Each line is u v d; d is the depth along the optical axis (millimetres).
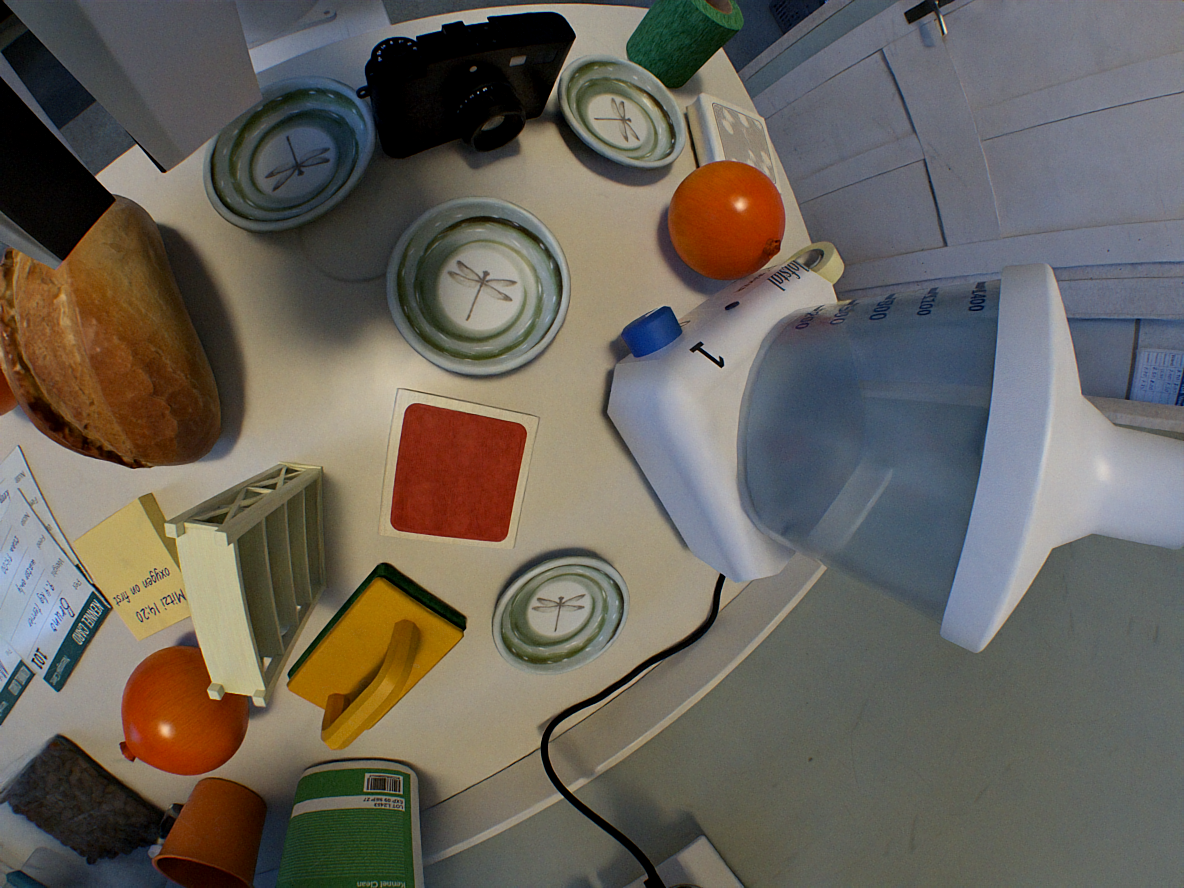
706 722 224
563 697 245
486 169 164
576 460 217
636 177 201
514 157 168
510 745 232
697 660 267
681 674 261
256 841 108
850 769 141
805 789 146
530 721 236
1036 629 125
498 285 172
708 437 151
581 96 166
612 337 214
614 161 174
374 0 139
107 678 87
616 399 186
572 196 187
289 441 146
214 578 72
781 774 162
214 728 91
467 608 201
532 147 171
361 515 168
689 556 271
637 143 188
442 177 155
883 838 95
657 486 207
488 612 208
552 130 173
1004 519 52
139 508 99
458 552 194
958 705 130
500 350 175
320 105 107
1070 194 328
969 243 648
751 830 138
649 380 157
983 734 105
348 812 133
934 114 515
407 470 153
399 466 150
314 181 121
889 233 873
